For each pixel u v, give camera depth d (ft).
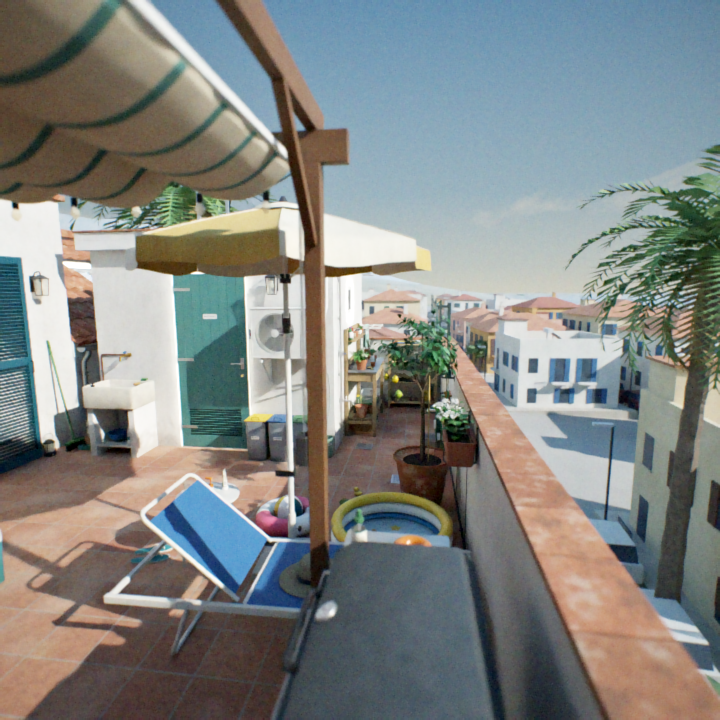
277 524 10.843
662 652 3.034
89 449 17.176
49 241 16.920
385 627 3.727
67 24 2.221
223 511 8.620
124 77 2.712
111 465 15.658
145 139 3.415
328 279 15.861
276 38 3.945
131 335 17.179
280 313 15.172
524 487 5.594
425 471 11.979
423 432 12.557
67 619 8.275
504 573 5.947
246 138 4.191
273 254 6.128
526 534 4.535
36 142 3.808
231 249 6.356
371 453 16.712
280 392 16.696
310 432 6.024
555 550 4.232
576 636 3.177
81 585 9.236
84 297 22.243
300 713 3.031
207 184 4.753
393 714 2.959
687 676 2.844
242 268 11.310
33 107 2.770
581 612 3.415
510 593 5.557
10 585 9.246
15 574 9.607
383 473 14.866
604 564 4.012
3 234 15.046
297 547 8.719
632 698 2.692
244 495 13.299
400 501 11.540
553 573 3.888
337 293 16.770
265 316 15.238
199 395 17.158
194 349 16.921
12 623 8.181
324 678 3.237
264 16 3.638
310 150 5.543
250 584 9.244
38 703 6.582
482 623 3.945
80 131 3.191
